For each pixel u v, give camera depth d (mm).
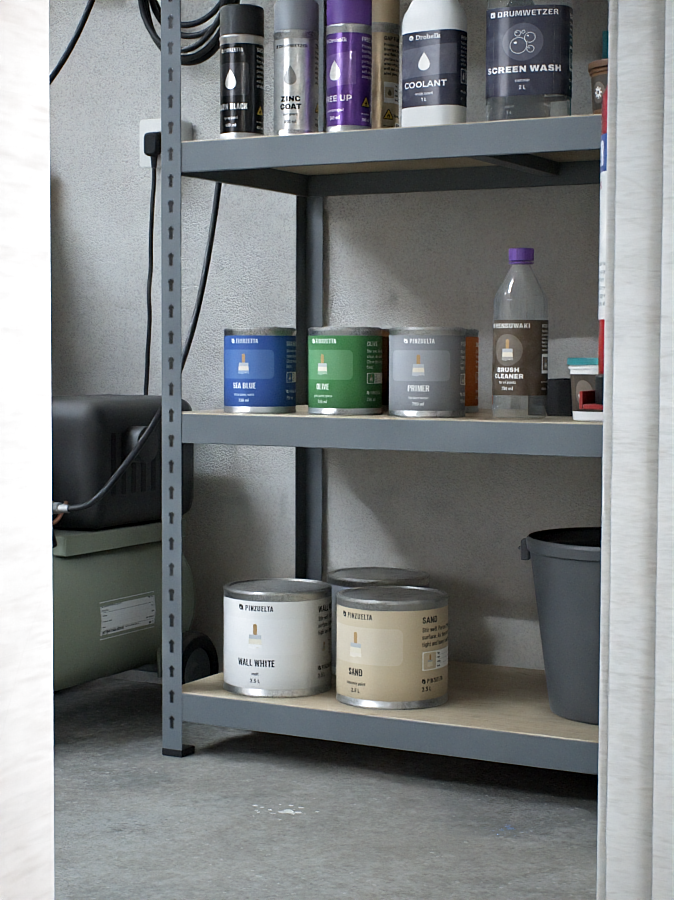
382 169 2750
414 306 2792
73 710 2845
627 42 1364
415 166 2703
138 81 3030
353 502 2865
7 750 399
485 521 2751
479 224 2729
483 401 2741
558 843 2087
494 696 2490
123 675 3114
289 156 2378
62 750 2561
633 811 1395
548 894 1891
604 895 1417
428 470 2795
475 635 2770
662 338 1350
